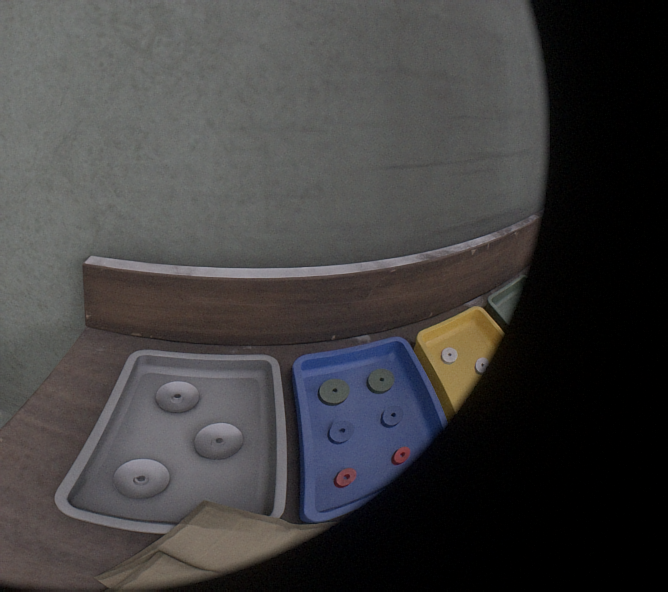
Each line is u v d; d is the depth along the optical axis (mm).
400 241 179
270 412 127
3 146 343
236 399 156
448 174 150
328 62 209
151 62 273
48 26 311
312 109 219
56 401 179
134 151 285
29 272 344
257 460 90
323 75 213
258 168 242
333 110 211
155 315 255
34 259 339
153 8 268
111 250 300
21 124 331
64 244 321
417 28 160
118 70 286
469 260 107
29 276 344
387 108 186
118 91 287
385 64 184
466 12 117
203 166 261
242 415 137
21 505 75
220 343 231
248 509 51
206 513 53
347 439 67
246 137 245
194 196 266
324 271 199
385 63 183
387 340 129
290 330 204
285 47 225
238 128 247
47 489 92
